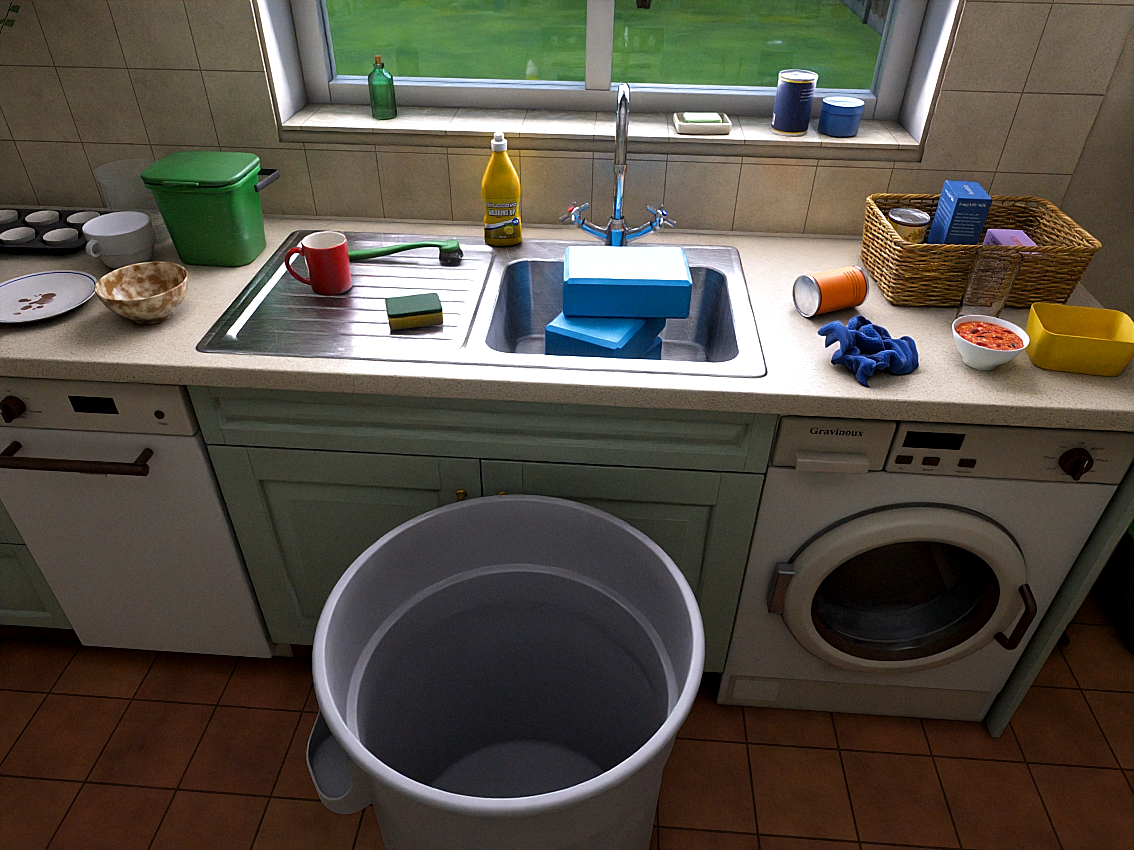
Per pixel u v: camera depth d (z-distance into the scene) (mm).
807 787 1673
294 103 1714
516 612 1484
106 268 1564
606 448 1370
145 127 1672
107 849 1560
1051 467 1345
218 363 1293
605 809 1016
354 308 1446
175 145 1691
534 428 1356
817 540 1475
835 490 1415
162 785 1665
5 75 1628
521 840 995
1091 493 1377
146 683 1862
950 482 1385
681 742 1753
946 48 1480
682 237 1703
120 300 1318
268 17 1567
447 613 1421
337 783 1094
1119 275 1720
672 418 1322
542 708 1659
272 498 1511
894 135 1625
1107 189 1613
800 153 1615
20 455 1468
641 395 1256
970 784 1681
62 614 1766
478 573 1404
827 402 1238
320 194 1733
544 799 926
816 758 1726
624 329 1417
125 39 1568
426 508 1493
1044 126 1541
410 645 1387
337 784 1093
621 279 1402
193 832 1588
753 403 1249
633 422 1340
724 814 1626
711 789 1668
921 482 1389
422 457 1413
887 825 1611
